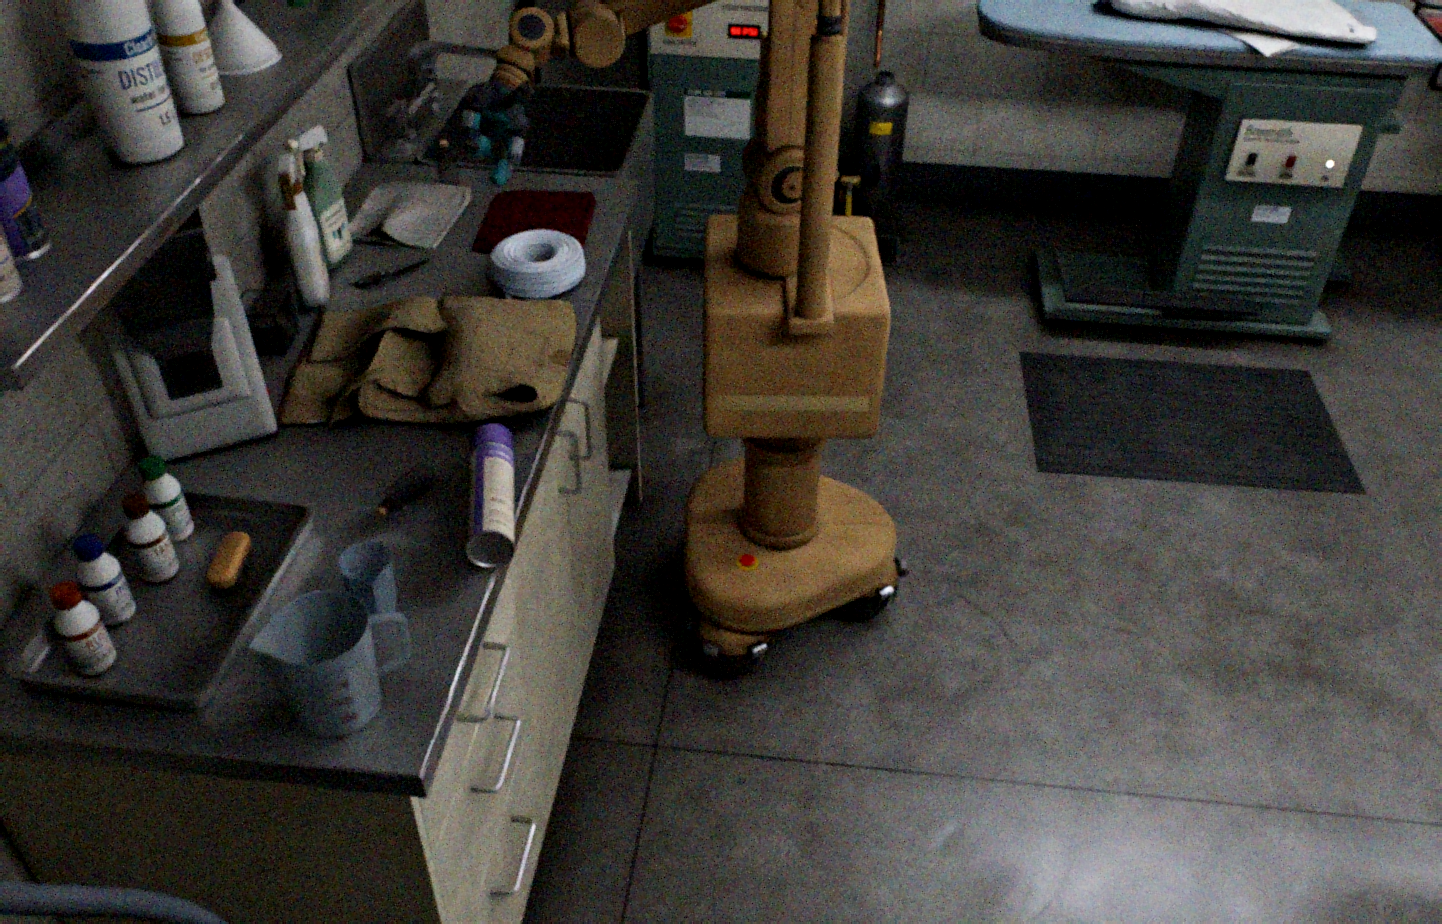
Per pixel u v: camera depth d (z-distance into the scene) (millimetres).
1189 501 3163
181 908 1211
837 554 2611
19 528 1581
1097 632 2803
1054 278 3905
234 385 1774
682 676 2682
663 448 3299
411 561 1664
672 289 3931
